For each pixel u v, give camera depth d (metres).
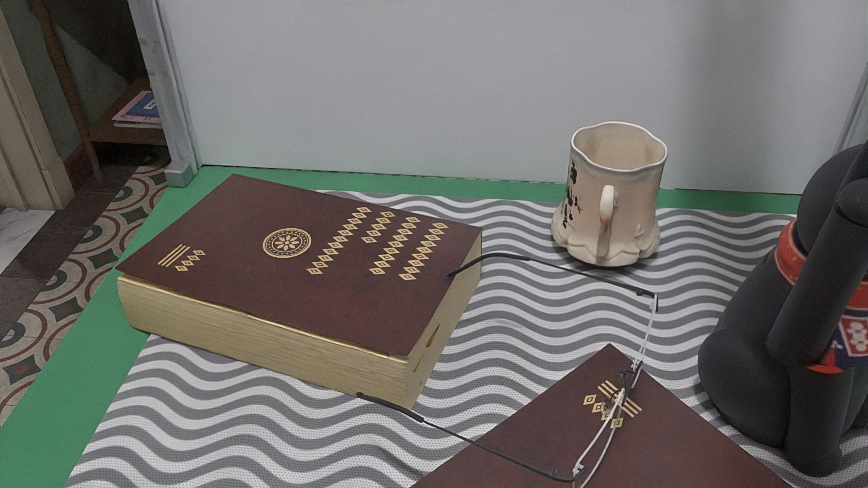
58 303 1.919
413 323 0.475
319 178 0.700
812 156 0.645
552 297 0.567
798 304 0.378
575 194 0.564
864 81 0.592
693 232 0.627
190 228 0.556
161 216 0.656
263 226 0.559
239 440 0.468
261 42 0.635
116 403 0.493
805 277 0.370
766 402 0.434
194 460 0.458
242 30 0.630
